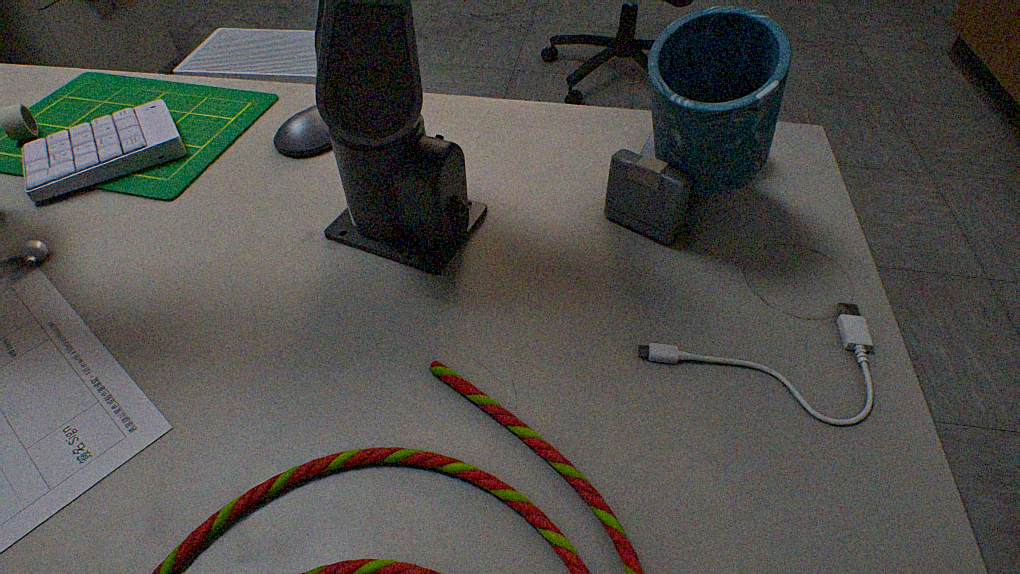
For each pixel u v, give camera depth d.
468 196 0.471
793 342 0.367
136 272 0.415
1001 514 1.023
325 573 0.267
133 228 0.448
